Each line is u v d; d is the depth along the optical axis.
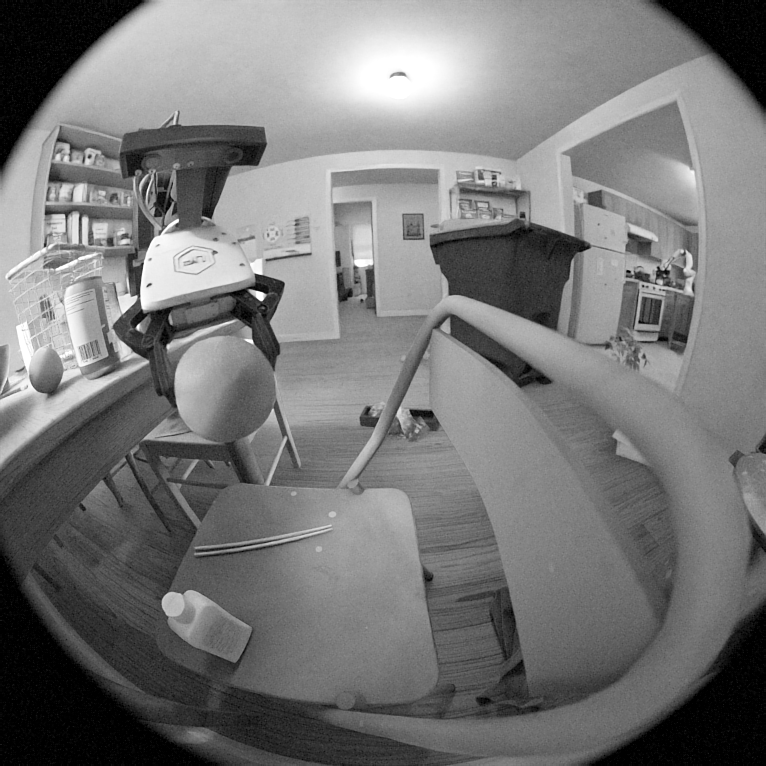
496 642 0.380
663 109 0.489
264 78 0.866
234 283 0.173
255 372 0.145
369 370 2.166
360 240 8.151
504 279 1.259
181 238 0.163
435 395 0.348
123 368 0.200
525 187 2.436
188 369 0.121
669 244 2.526
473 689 0.263
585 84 0.778
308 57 0.776
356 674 0.140
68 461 0.109
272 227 2.629
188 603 0.115
